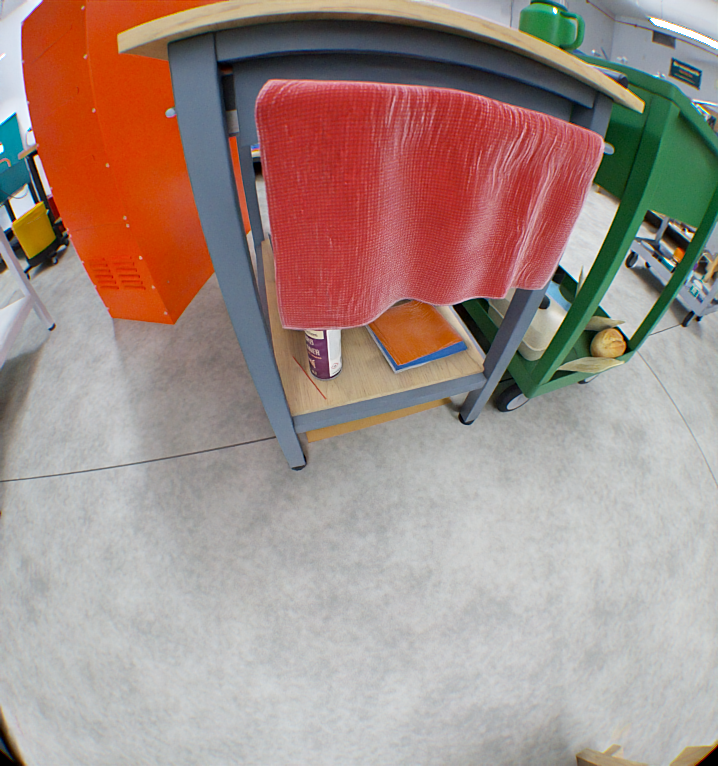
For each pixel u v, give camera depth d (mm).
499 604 528
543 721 311
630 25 952
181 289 1044
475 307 823
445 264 263
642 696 250
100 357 942
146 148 655
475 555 605
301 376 640
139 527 608
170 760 217
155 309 990
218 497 679
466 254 258
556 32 148
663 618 395
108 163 550
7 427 719
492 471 731
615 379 916
